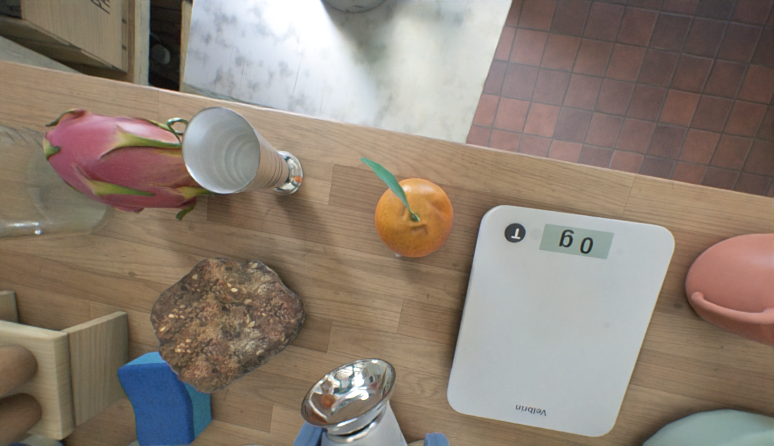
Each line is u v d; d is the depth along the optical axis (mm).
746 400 198
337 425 70
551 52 952
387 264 202
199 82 293
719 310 152
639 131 973
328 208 199
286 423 235
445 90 274
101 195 139
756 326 150
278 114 190
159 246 215
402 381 218
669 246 167
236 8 277
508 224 173
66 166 128
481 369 192
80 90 198
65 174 131
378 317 210
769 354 191
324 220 200
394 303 207
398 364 216
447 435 224
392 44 271
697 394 200
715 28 901
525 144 1011
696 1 892
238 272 180
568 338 182
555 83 968
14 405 176
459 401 197
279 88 287
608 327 179
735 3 885
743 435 172
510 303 182
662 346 196
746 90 924
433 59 270
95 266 223
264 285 186
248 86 290
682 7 898
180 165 149
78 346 195
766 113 931
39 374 182
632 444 211
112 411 248
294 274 210
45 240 223
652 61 932
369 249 201
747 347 191
